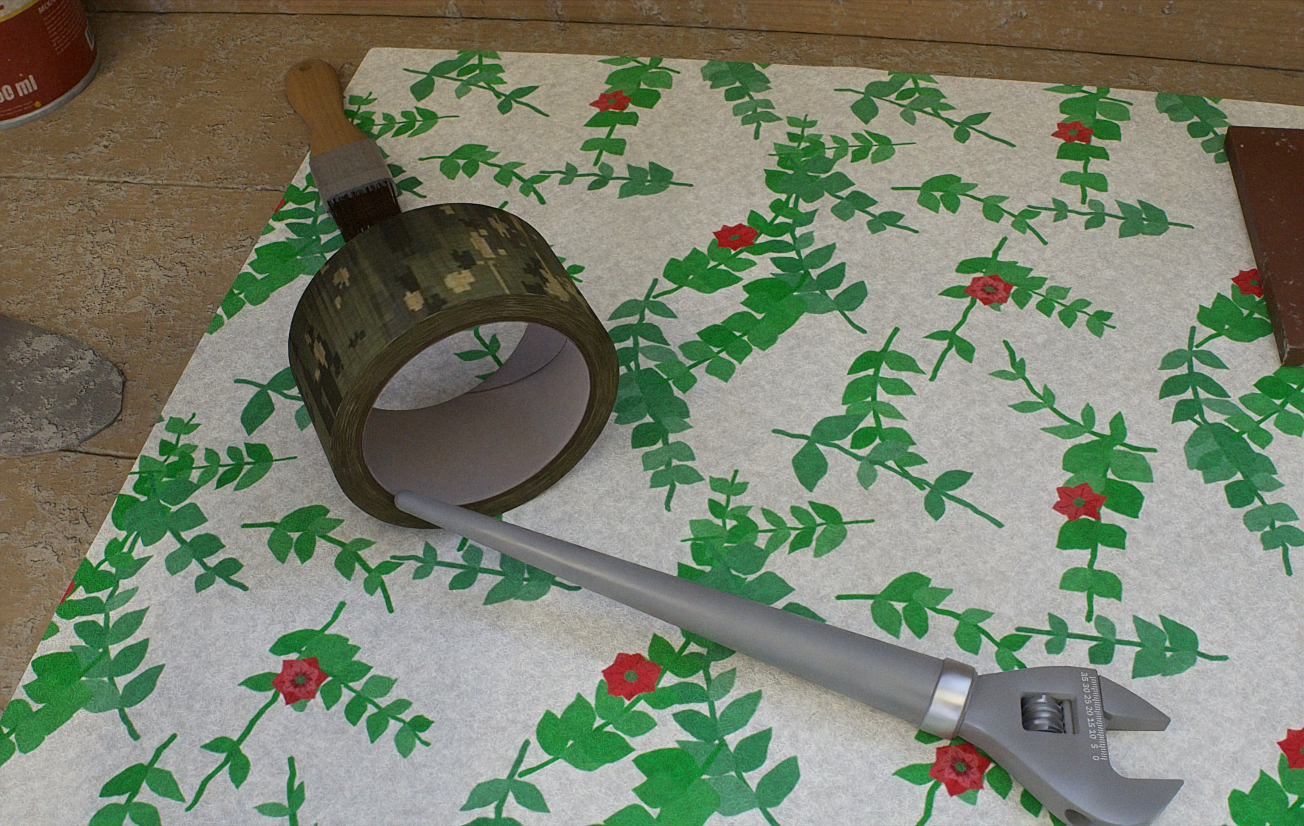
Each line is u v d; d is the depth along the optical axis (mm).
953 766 455
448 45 767
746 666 484
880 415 560
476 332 609
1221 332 578
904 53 732
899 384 571
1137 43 711
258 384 597
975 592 501
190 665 503
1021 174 655
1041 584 501
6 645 517
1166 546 507
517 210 662
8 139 744
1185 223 625
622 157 683
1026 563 507
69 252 673
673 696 481
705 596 472
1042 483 532
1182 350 572
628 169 677
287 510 549
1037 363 573
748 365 584
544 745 472
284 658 502
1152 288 598
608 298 617
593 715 479
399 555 531
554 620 506
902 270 616
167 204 692
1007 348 580
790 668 464
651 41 755
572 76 733
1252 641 477
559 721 478
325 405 477
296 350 501
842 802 450
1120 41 712
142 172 712
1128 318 587
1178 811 437
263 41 787
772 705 473
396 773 468
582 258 636
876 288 609
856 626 495
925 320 594
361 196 653
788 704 474
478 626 505
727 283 618
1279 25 684
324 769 471
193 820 460
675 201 658
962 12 720
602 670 490
